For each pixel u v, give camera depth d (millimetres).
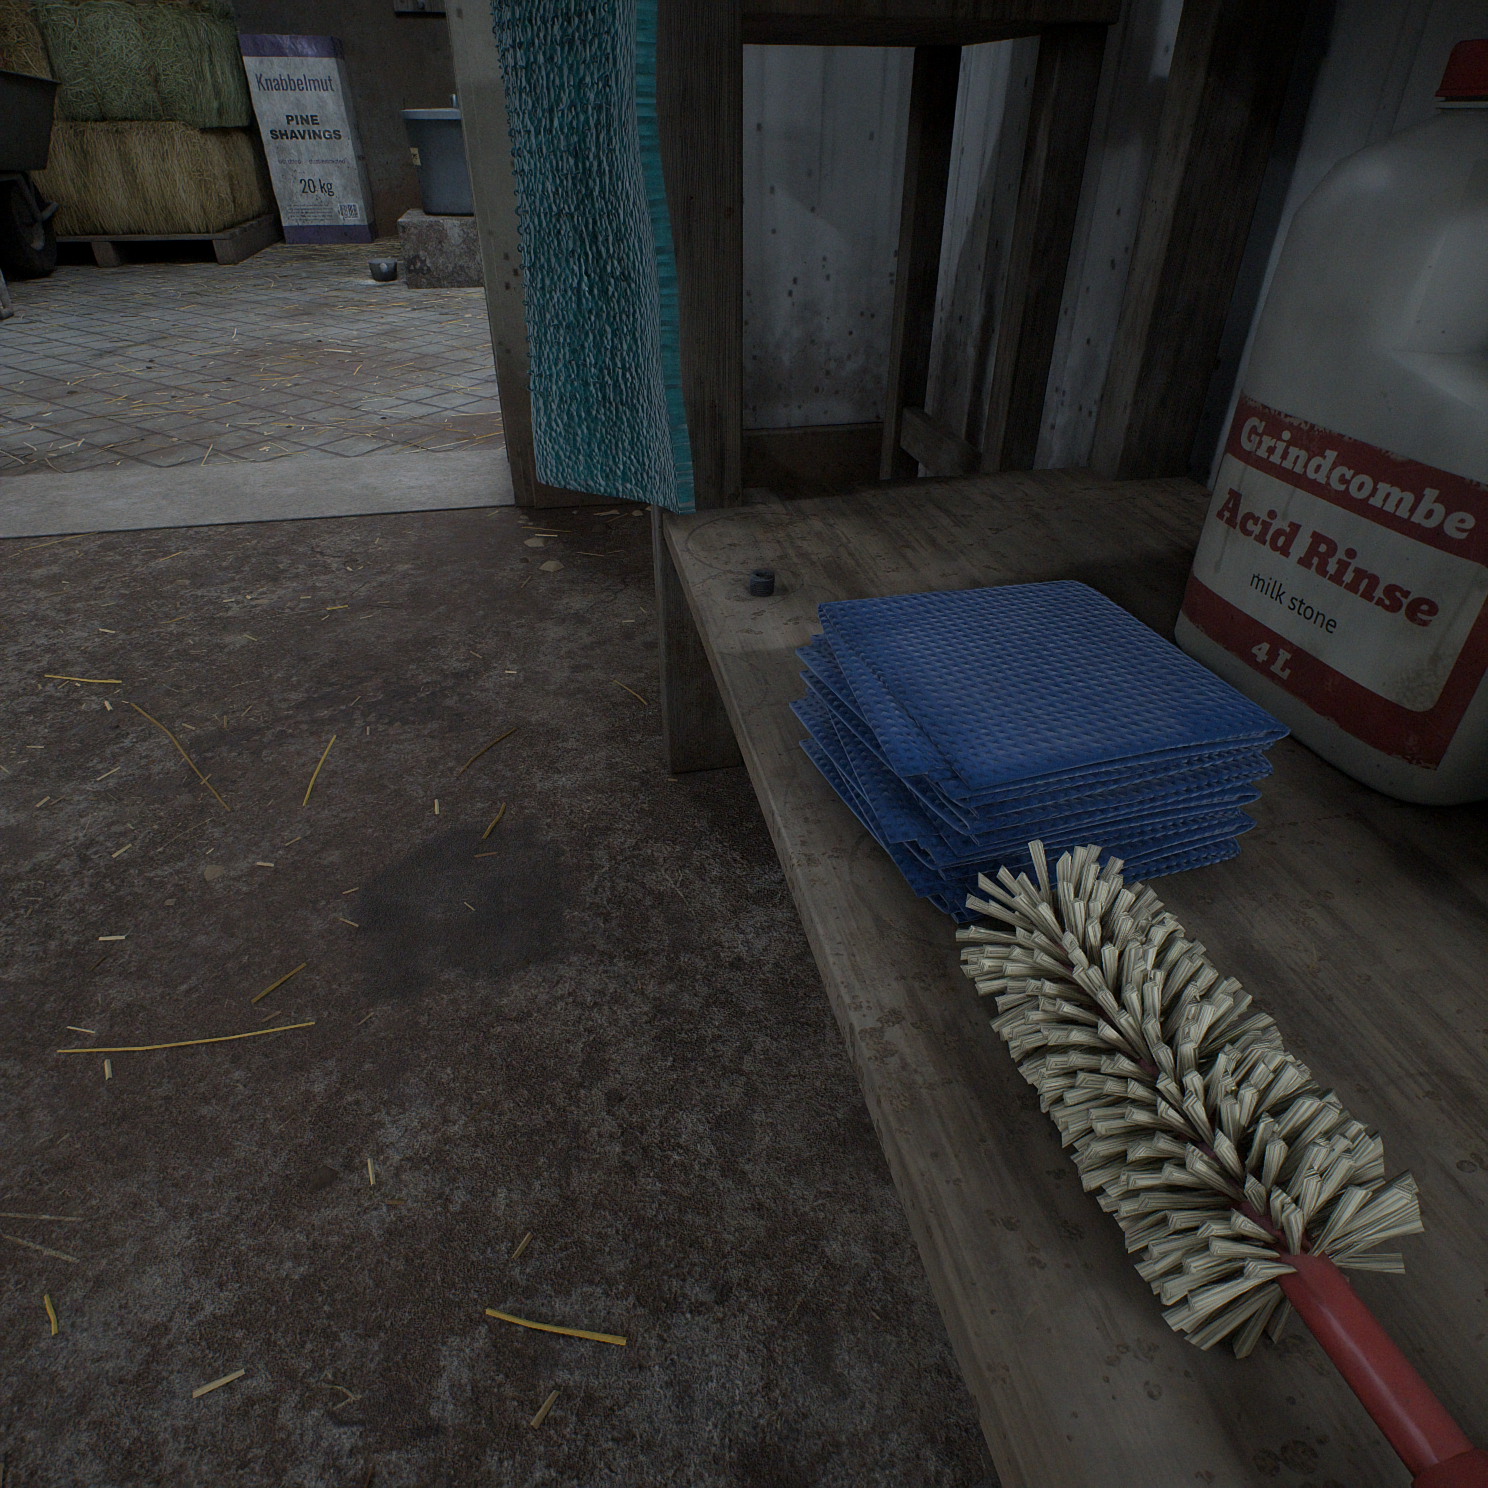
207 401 2009
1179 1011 264
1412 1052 319
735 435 725
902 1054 318
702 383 699
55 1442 441
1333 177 423
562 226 250
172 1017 647
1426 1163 286
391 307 2974
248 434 1807
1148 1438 226
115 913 731
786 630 577
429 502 1487
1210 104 666
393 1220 530
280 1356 472
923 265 1105
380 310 2928
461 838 808
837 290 1411
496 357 1359
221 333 2618
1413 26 602
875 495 781
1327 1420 229
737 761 893
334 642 1103
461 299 3105
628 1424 448
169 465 1648
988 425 944
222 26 3907
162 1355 472
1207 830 390
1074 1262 261
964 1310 250
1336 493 431
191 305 2988
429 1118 583
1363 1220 218
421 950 700
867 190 1346
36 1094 596
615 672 1047
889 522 730
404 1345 476
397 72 4309
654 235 220
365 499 1497
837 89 1271
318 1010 653
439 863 781
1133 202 896
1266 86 667
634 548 1344
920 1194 277
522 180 255
